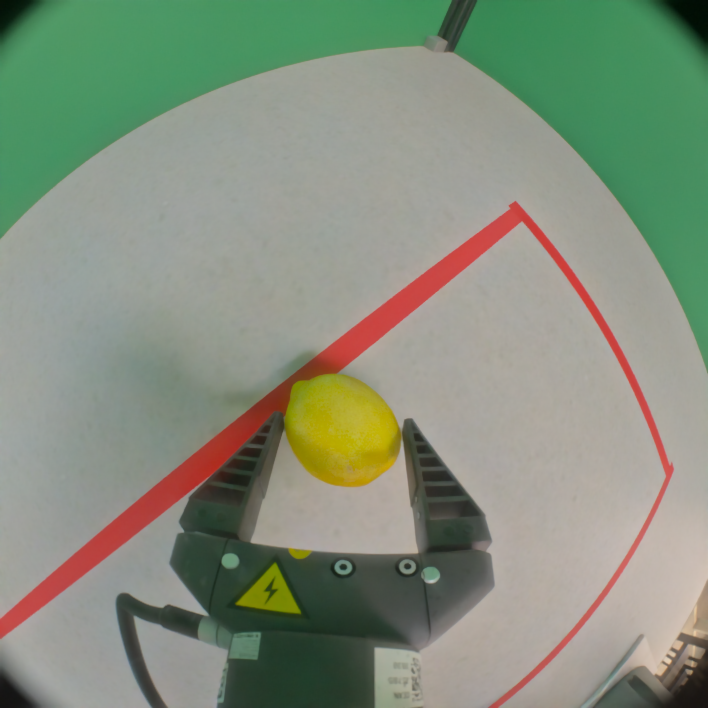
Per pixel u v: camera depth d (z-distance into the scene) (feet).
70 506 0.521
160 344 0.660
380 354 0.740
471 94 1.121
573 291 0.907
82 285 0.650
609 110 0.855
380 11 0.864
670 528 0.791
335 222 0.802
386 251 0.806
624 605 0.674
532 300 0.858
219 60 0.760
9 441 0.508
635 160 0.922
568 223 0.993
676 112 0.549
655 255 1.132
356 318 0.750
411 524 0.661
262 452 0.462
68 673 0.327
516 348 0.808
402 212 0.846
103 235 0.689
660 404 0.902
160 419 0.624
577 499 0.741
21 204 0.608
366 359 0.732
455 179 0.921
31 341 0.586
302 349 0.713
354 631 0.208
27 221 0.646
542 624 0.629
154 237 0.713
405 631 0.207
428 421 0.722
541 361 0.815
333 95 0.947
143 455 0.597
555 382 0.810
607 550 0.719
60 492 0.522
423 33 1.112
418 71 1.102
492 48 1.069
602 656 0.602
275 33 0.772
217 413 0.651
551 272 0.904
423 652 0.575
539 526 0.704
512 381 0.784
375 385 0.721
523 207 0.954
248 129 0.844
